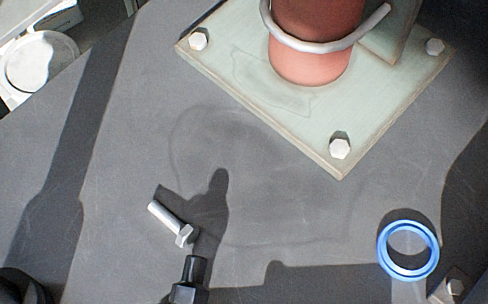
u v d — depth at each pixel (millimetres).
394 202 434
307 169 447
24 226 427
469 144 455
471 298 348
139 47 500
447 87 479
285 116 454
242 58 479
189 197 437
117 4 1036
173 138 460
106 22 1018
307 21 395
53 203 435
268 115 454
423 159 450
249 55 480
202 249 419
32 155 454
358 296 402
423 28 492
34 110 472
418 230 418
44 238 423
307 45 409
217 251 418
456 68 488
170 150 455
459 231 423
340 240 421
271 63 473
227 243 421
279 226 426
